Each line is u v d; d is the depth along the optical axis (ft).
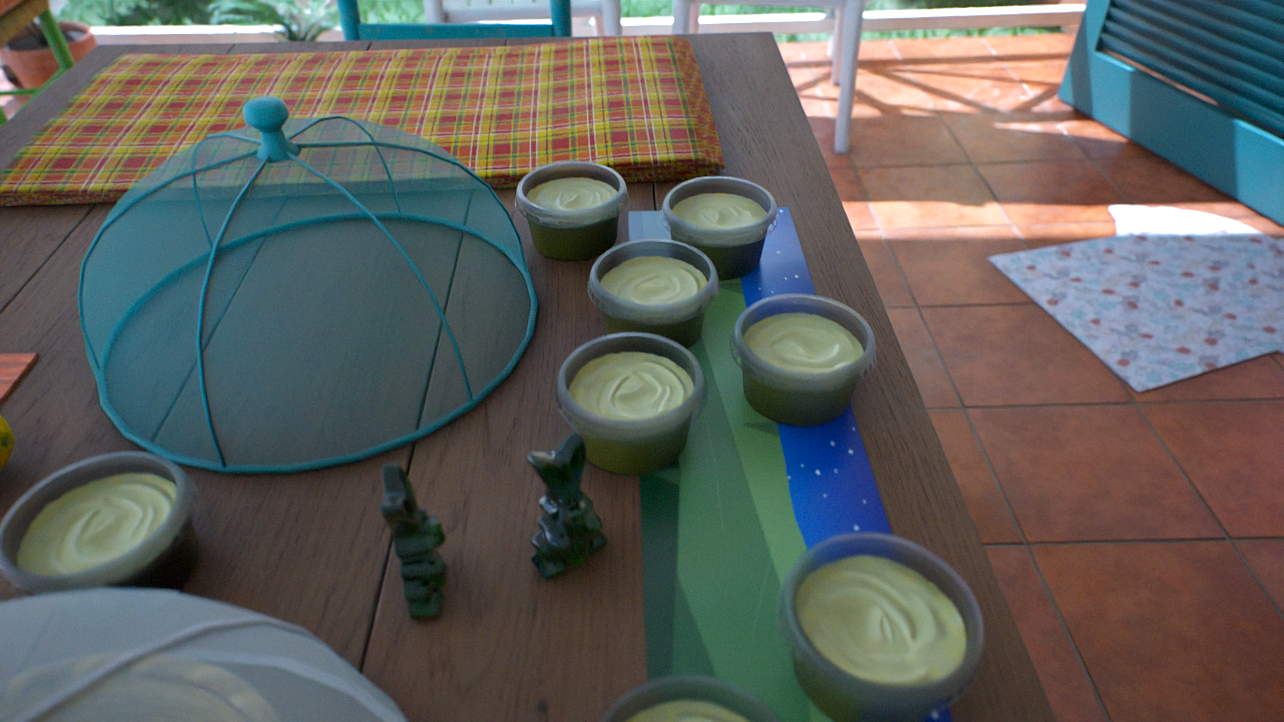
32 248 2.636
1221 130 7.504
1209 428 5.472
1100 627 4.417
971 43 10.379
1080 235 7.173
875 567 1.551
